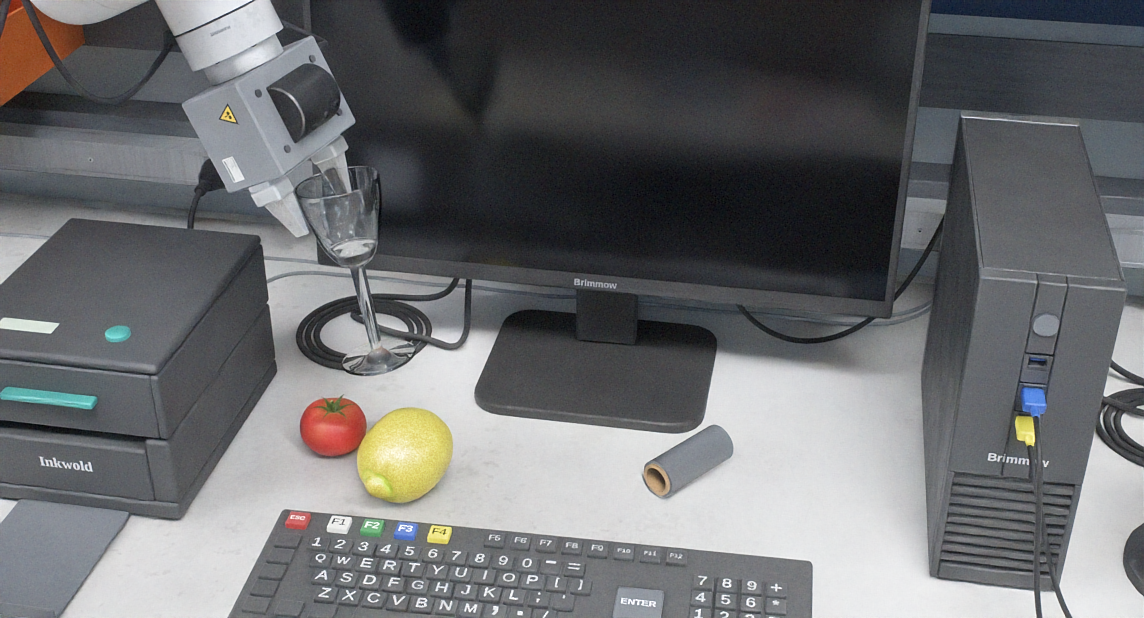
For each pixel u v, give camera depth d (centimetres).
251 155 105.3
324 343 145.4
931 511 117.9
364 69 128.1
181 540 119.1
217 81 106.3
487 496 124.3
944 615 111.8
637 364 140.1
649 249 130.3
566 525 121.0
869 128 122.1
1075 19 141.3
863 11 118.2
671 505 123.3
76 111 160.4
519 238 132.1
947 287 122.4
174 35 105.8
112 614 111.5
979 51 137.1
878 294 128.1
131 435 119.1
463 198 131.5
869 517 122.1
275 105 105.6
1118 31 141.1
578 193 129.3
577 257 131.9
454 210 132.2
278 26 106.6
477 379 139.9
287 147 105.6
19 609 110.0
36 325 117.9
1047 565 103.2
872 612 112.1
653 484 124.6
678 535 119.9
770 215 126.9
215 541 119.0
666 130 125.4
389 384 139.0
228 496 124.1
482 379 137.7
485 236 132.7
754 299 130.5
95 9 98.2
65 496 121.3
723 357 143.5
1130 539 117.9
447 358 143.1
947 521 115.5
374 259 135.8
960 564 114.0
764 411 135.5
